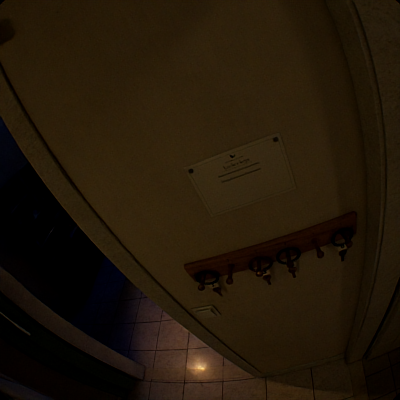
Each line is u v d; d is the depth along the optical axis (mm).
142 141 438
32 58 332
